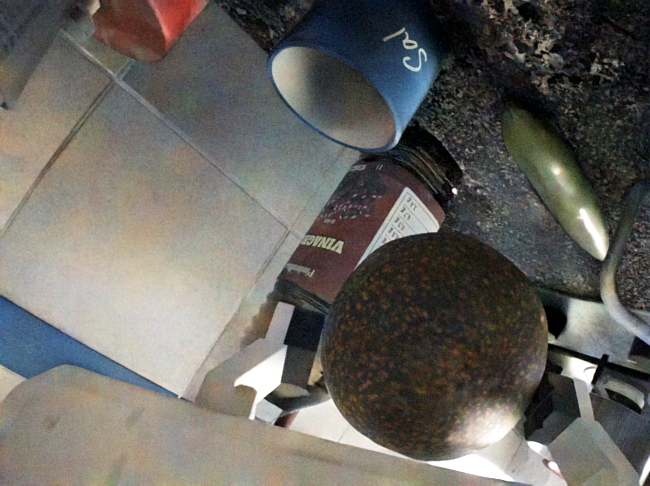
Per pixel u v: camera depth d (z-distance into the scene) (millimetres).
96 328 373
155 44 233
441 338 116
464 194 424
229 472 93
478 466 729
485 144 340
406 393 119
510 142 263
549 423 133
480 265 123
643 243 320
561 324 502
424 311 119
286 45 247
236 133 402
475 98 301
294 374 139
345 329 134
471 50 264
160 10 204
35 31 131
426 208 369
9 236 321
